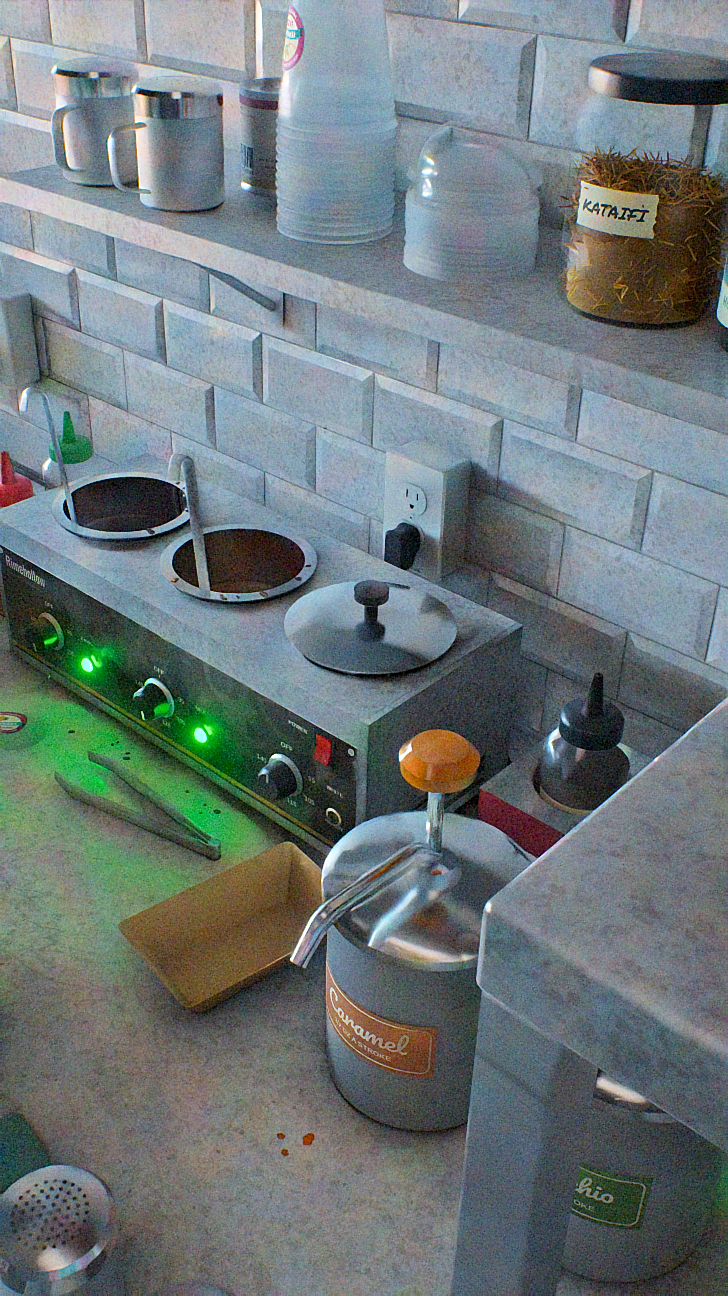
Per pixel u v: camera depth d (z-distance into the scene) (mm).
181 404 1449
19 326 1568
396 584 1141
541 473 1139
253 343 1327
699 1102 284
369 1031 845
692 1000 284
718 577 1059
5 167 1495
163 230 1006
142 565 1179
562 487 1129
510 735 1272
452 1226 829
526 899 309
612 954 295
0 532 1255
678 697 1135
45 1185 742
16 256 1551
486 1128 348
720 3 872
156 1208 835
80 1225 722
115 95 1066
